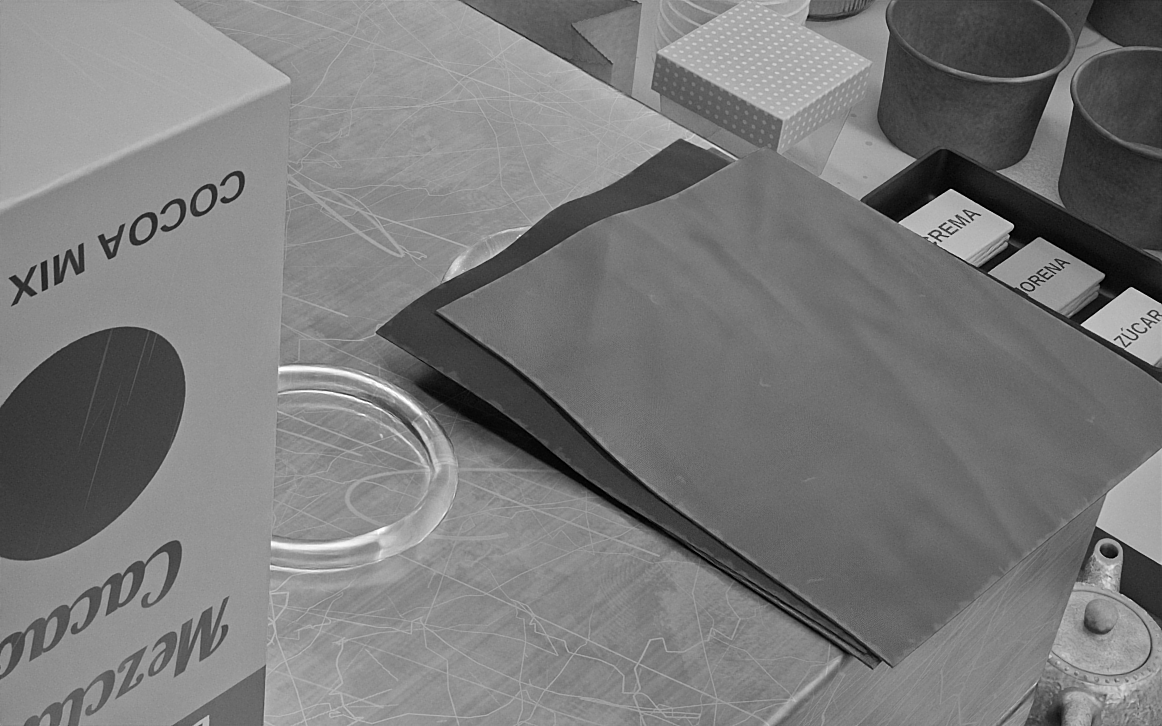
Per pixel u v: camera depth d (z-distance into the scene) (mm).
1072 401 694
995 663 733
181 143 428
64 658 485
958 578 631
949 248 1308
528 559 621
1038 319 723
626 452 650
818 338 702
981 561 637
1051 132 1451
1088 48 1534
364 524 623
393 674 584
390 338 671
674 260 711
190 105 432
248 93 437
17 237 409
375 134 762
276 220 462
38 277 418
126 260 434
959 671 703
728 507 640
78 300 430
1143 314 1282
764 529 635
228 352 473
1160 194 1335
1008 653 739
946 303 723
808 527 638
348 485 634
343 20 813
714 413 667
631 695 588
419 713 575
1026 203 1332
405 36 810
